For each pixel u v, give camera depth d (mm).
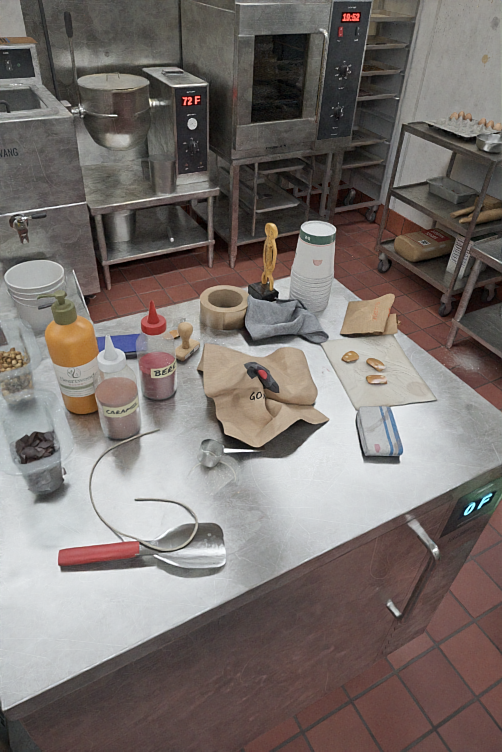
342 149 3086
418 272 2917
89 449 887
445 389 1048
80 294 2579
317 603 888
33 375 1024
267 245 1200
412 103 3263
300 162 3165
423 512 860
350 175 3898
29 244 2408
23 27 2578
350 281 3182
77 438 905
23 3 2515
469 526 1066
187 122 2719
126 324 1169
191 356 1092
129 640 654
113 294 2951
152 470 859
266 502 821
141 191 2822
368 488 851
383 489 851
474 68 2830
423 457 908
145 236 3110
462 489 885
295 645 964
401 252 3041
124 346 1084
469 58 2840
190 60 2900
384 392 1031
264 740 1355
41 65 2697
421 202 2831
